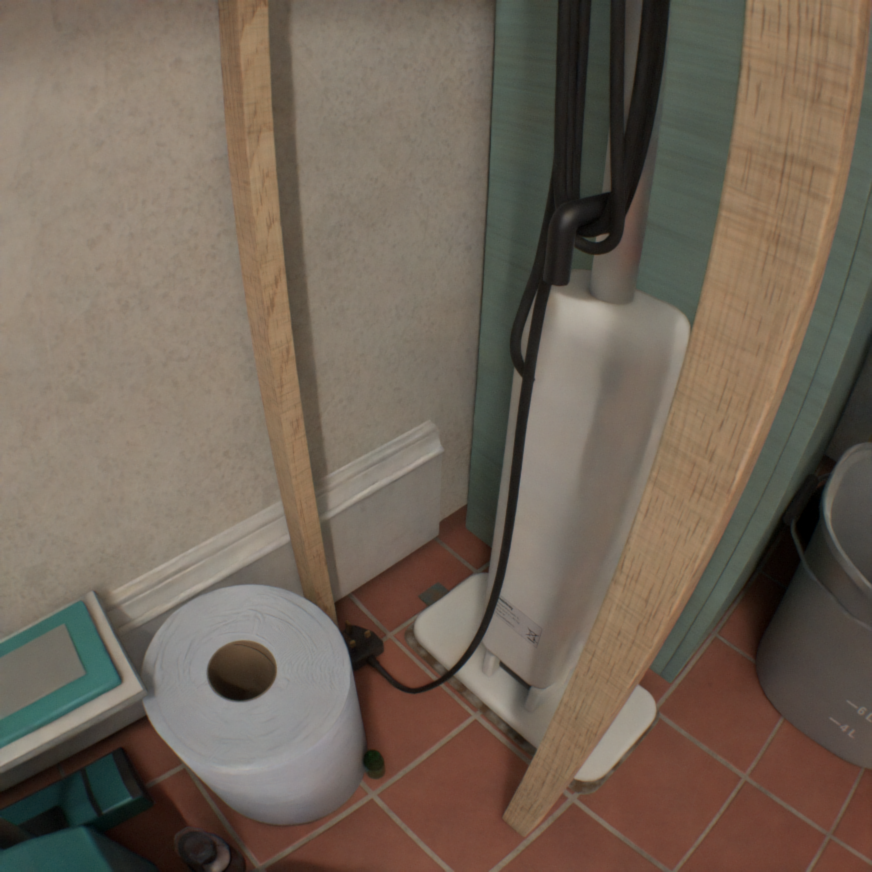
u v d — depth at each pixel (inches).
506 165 21.00
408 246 22.75
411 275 23.62
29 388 14.84
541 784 16.14
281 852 19.14
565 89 10.05
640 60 8.79
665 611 9.31
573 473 15.01
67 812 17.43
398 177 20.72
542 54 17.43
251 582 24.36
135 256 15.52
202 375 19.17
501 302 24.41
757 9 4.41
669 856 18.45
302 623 20.00
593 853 19.05
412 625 28.31
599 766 21.24
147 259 15.85
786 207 5.34
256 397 21.24
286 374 18.36
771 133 5.07
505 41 18.21
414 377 26.76
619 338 12.45
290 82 15.96
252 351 20.17
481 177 23.50
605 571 17.46
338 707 17.46
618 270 12.65
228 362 19.68
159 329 17.24
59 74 11.19
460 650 26.14
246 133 13.52
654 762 22.24
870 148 10.98
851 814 17.93
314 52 15.88
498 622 21.12
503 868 18.81
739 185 5.67
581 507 15.29
